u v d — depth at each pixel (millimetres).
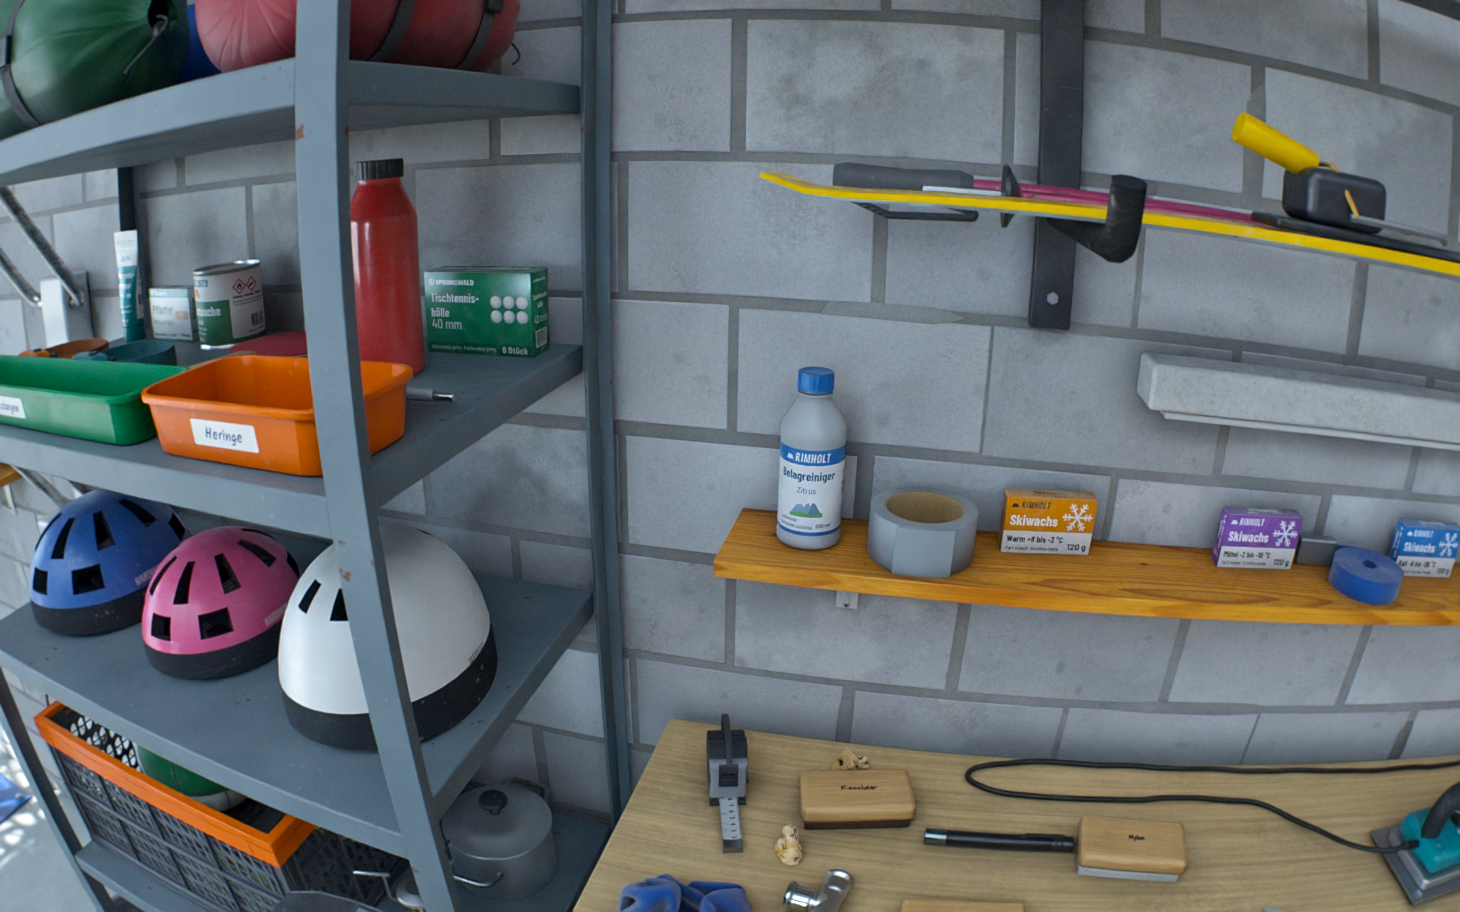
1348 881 648
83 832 1602
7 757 1773
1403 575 683
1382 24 612
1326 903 629
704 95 815
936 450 872
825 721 1002
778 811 866
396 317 755
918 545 778
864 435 885
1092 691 910
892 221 812
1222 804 809
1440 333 688
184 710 710
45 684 717
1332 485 772
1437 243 663
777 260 850
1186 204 682
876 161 799
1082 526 814
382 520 1068
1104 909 693
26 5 486
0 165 512
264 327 960
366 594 521
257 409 519
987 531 881
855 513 914
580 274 903
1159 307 771
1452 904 563
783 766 939
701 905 664
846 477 902
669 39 804
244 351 795
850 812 823
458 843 955
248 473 542
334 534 513
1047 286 775
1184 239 745
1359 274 701
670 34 802
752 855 802
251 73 432
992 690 939
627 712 1067
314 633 675
